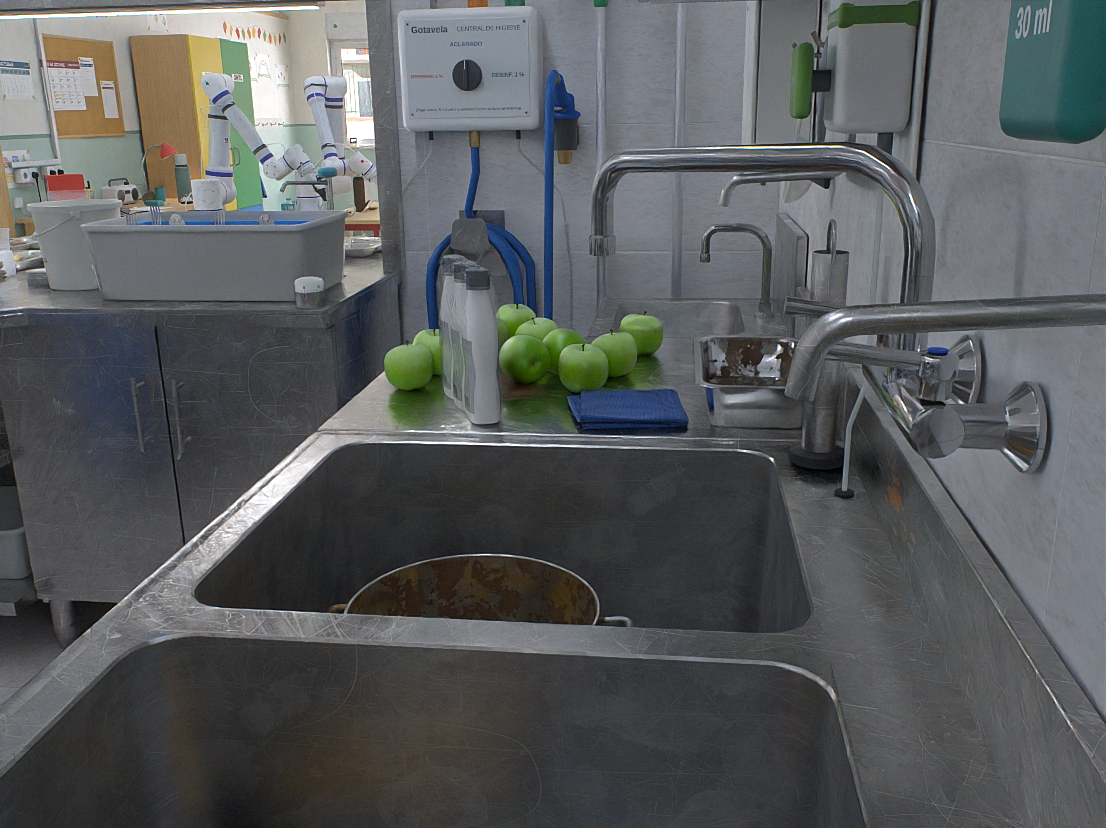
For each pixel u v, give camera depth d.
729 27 2.420
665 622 1.382
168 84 7.144
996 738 0.671
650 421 1.396
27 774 0.712
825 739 0.772
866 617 0.872
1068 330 0.622
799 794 0.814
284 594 1.165
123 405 2.289
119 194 6.683
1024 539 0.693
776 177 1.083
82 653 0.837
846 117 1.019
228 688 0.876
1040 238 0.674
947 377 0.658
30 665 2.504
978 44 0.827
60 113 6.350
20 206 5.970
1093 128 0.303
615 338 1.635
